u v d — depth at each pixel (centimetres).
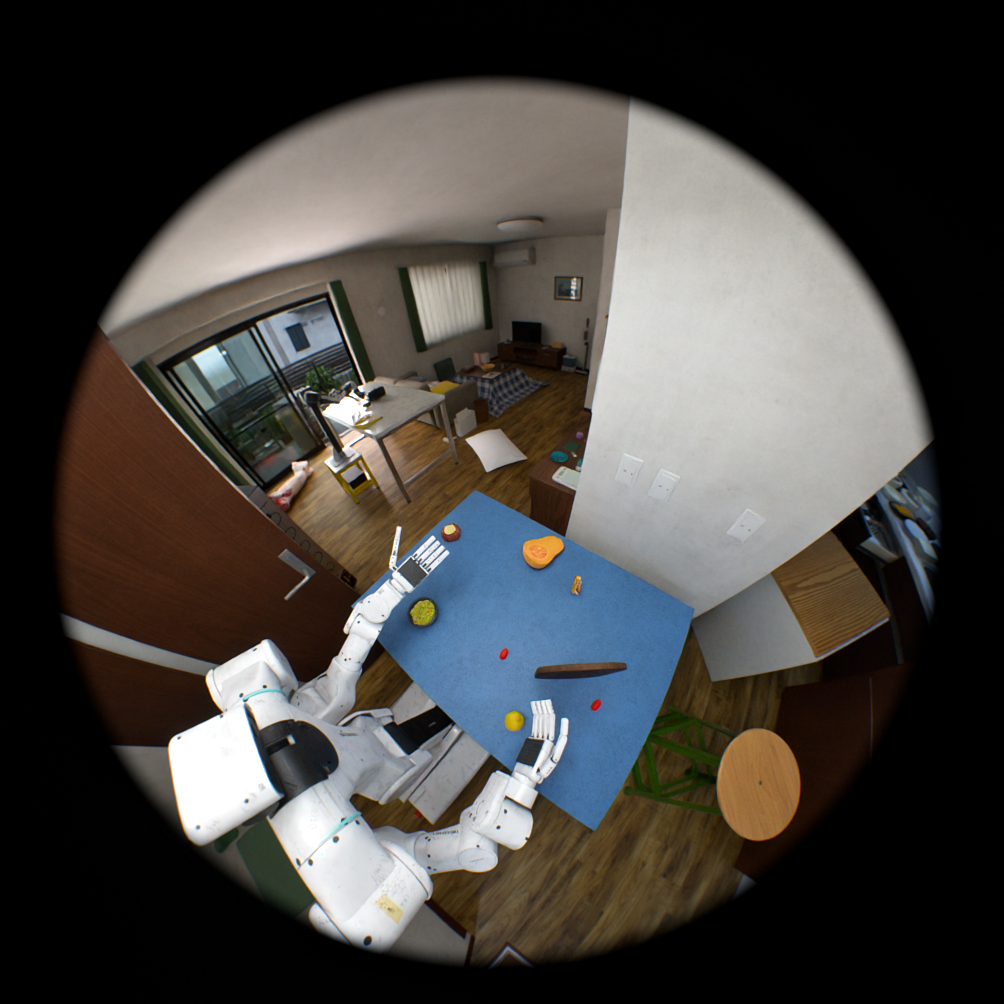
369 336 297.5
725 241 25.1
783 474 44.0
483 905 59.4
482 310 417.7
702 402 49.1
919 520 68.3
